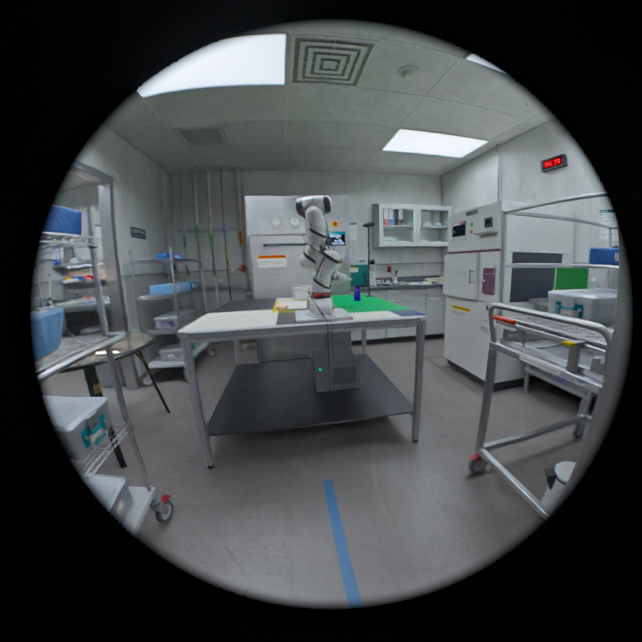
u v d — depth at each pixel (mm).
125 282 2520
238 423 1633
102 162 2037
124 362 2515
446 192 4197
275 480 1435
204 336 1330
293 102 2149
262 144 2965
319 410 1770
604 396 536
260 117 2363
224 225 3785
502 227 1165
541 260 2134
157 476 1418
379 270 4401
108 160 2130
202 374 3000
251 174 3805
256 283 2843
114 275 2352
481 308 2340
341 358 2095
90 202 3455
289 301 2381
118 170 2328
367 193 4136
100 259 3609
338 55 1563
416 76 1785
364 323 1460
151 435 1822
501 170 2981
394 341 4028
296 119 2450
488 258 2200
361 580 865
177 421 2026
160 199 3336
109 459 1509
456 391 2400
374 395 1949
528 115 2133
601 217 1848
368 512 1206
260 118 2381
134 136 2348
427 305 3918
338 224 2862
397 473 1458
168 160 3117
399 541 1036
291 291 2921
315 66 1652
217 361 3428
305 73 1757
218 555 962
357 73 1774
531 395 2200
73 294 3572
